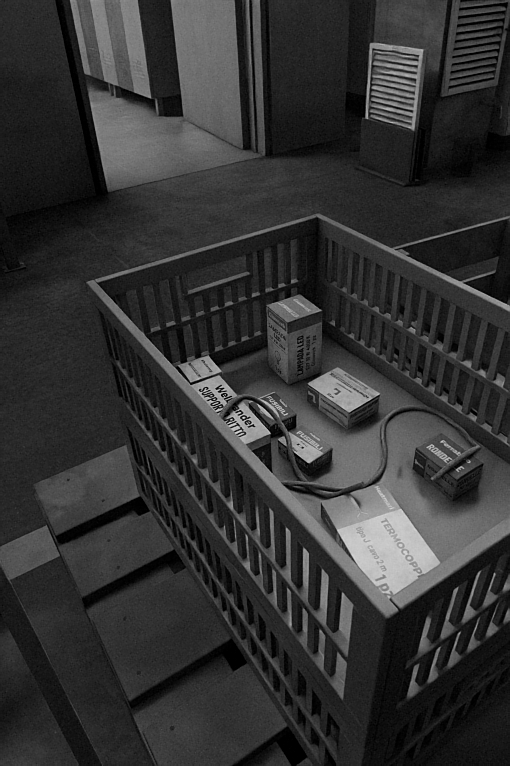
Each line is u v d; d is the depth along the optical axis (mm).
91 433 1412
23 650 477
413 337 849
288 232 926
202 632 839
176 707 779
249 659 773
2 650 980
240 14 2858
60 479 1094
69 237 2381
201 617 858
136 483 1029
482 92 2761
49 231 2441
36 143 2515
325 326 1040
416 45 2602
